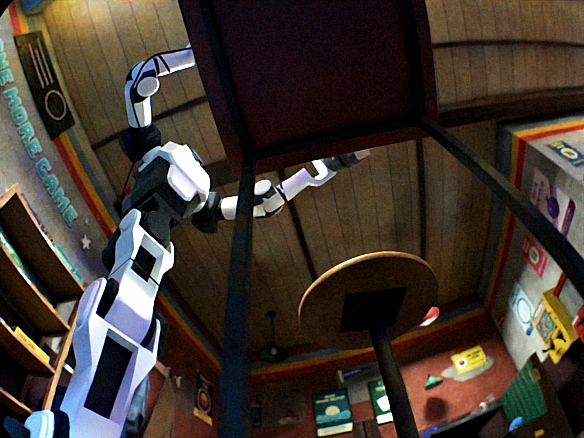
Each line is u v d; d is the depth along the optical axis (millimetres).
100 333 504
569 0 1762
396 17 667
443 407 3015
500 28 2089
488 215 3334
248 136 830
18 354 1036
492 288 3605
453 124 2501
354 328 1353
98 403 455
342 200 3036
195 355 3440
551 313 1934
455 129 2688
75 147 2180
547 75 2335
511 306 3116
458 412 2888
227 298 428
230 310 409
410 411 881
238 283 448
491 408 1927
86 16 1752
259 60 716
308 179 1240
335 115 818
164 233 914
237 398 301
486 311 3861
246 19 651
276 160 878
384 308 1293
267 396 3787
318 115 814
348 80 764
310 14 657
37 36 1576
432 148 2791
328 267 3517
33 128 1647
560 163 1896
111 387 497
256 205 1221
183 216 1059
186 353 3249
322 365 4004
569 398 1808
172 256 873
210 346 3936
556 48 2140
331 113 814
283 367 4118
